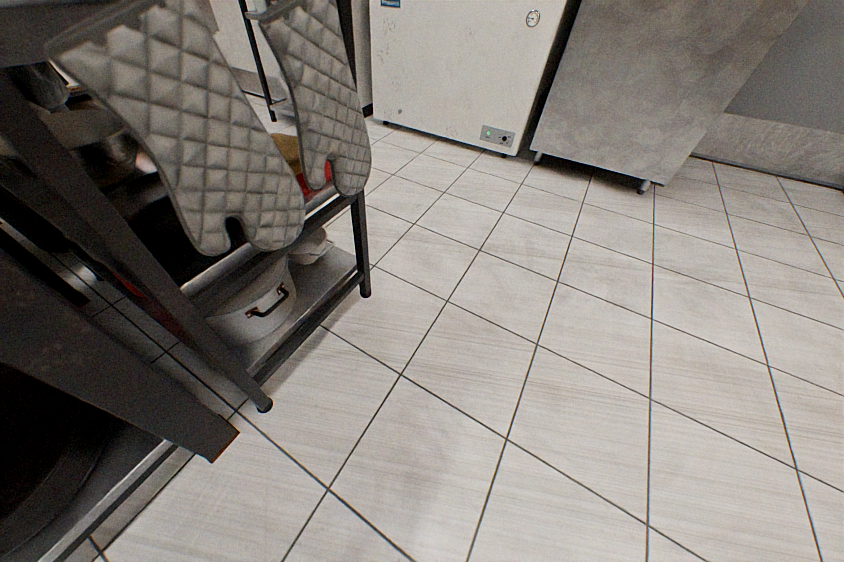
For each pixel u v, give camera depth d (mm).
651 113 1378
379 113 2151
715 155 1976
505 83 1624
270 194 449
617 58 1326
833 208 1645
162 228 598
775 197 1707
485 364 947
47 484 479
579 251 1333
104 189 691
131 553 629
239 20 2208
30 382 602
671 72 1266
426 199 1581
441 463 758
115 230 364
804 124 1704
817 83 1597
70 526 506
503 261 1274
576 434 814
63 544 501
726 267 1291
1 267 309
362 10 1902
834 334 1068
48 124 705
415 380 904
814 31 1507
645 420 845
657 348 1007
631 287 1194
